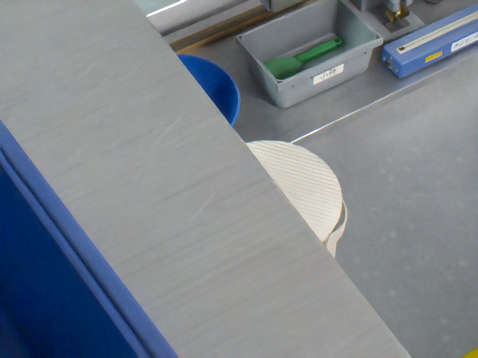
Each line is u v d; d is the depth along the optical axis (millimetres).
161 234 524
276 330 480
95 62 619
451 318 2278
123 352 321
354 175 2588
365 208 2511
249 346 475
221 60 2639
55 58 624
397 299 2322
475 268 2368
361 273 2377
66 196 546
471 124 2686
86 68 615
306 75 2428
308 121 2468
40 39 637
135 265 511
